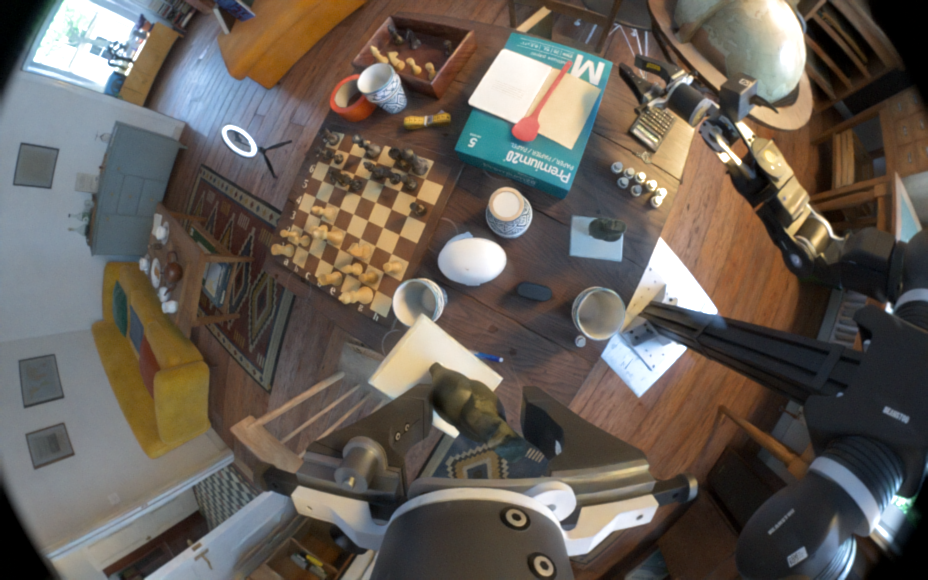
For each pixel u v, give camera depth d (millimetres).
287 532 1449
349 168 575
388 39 547
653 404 1140
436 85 497
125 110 1125
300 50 1333
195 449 1556
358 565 1242
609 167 480
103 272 1520
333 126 581
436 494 67
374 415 131
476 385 172
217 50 1743
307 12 1087
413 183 534
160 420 1214
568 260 507
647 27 659
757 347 261
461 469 1348
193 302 1174
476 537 50
